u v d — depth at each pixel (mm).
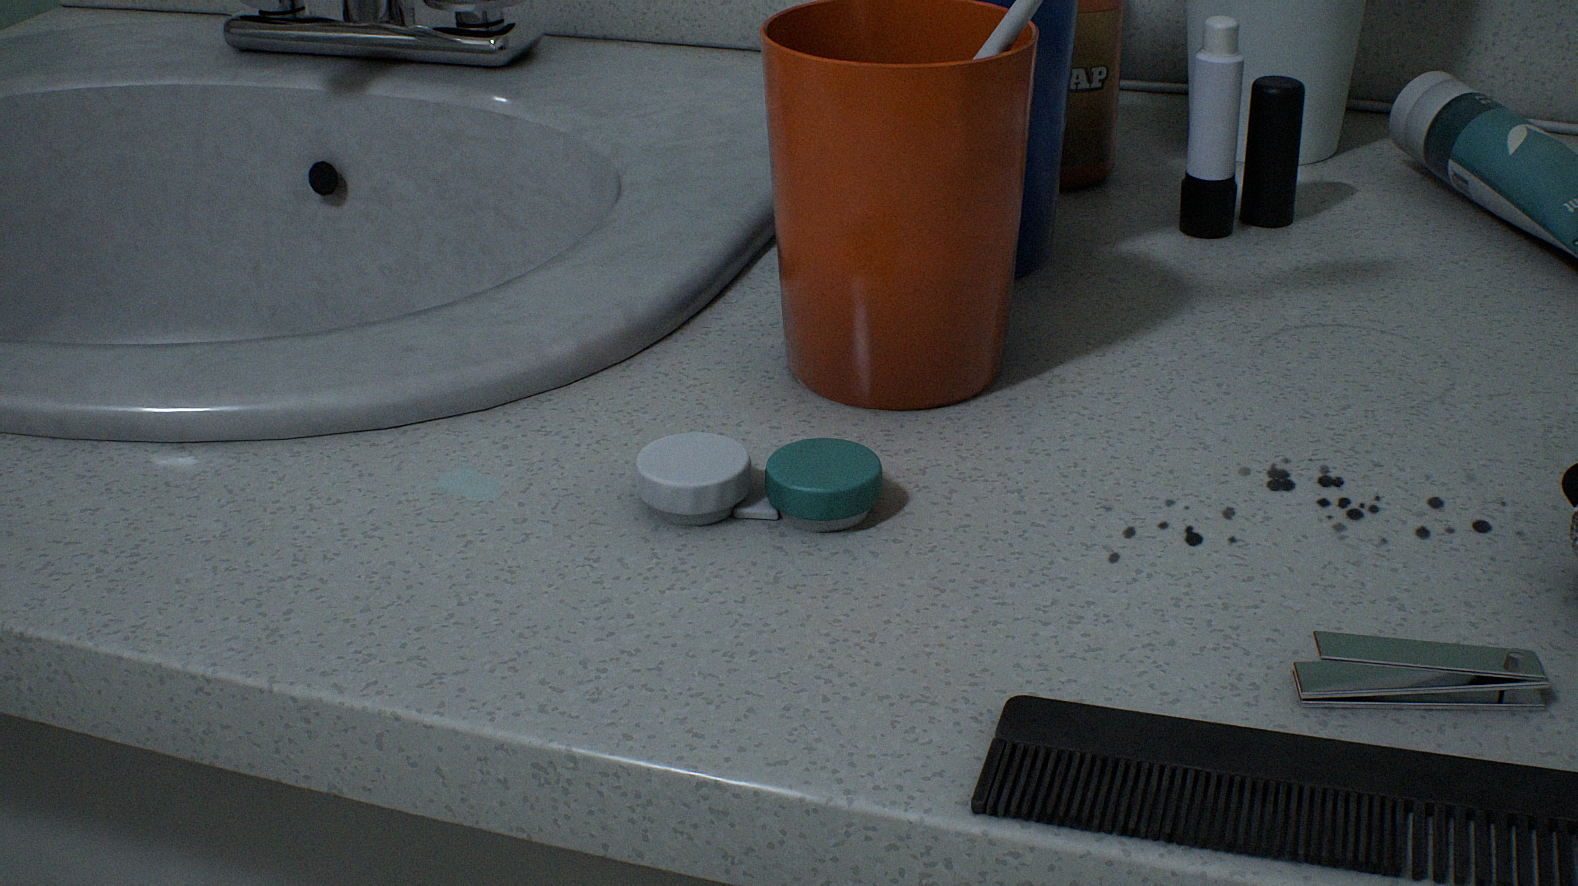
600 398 554
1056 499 498
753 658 433
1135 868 369
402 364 546
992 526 486
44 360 551
